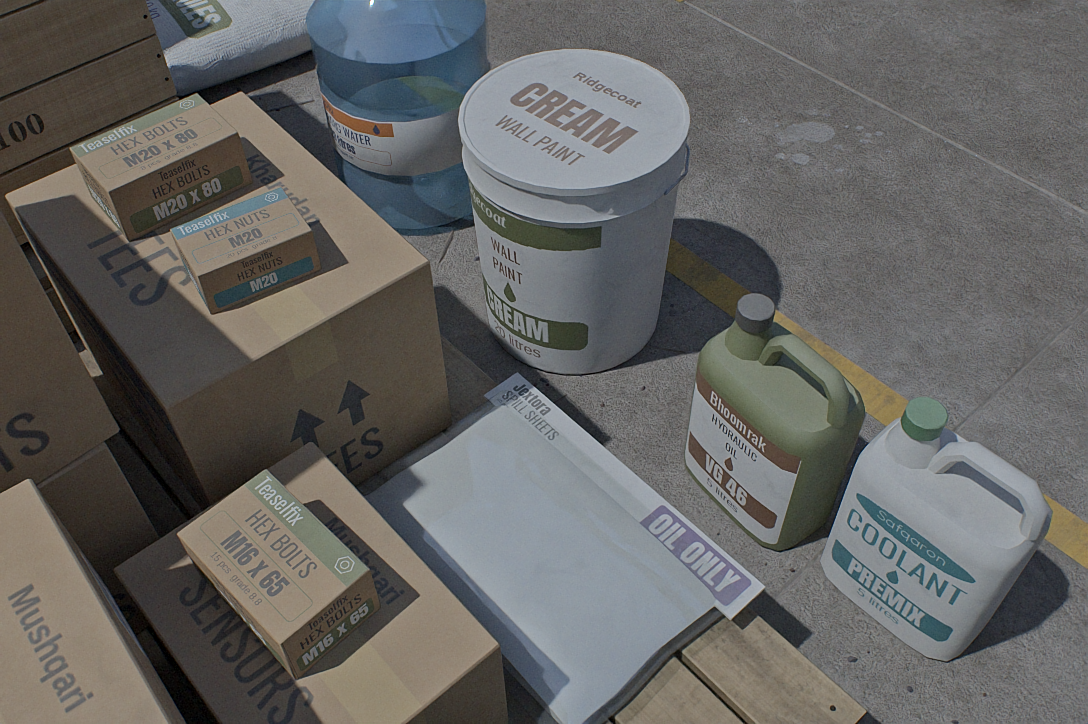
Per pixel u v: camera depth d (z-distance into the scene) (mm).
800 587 1282
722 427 1248
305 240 1033
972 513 1070
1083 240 1673
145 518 1018
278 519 910
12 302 787
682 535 1136
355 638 911
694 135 1872
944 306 1585
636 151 1268
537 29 2109
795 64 2010
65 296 1202
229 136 1107
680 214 1735
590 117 1314
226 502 923
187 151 1090
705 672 1074
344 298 1043
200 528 906
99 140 1105
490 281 1450
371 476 1241
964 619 1134
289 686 884
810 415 1156
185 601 938
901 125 1878
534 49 2062
